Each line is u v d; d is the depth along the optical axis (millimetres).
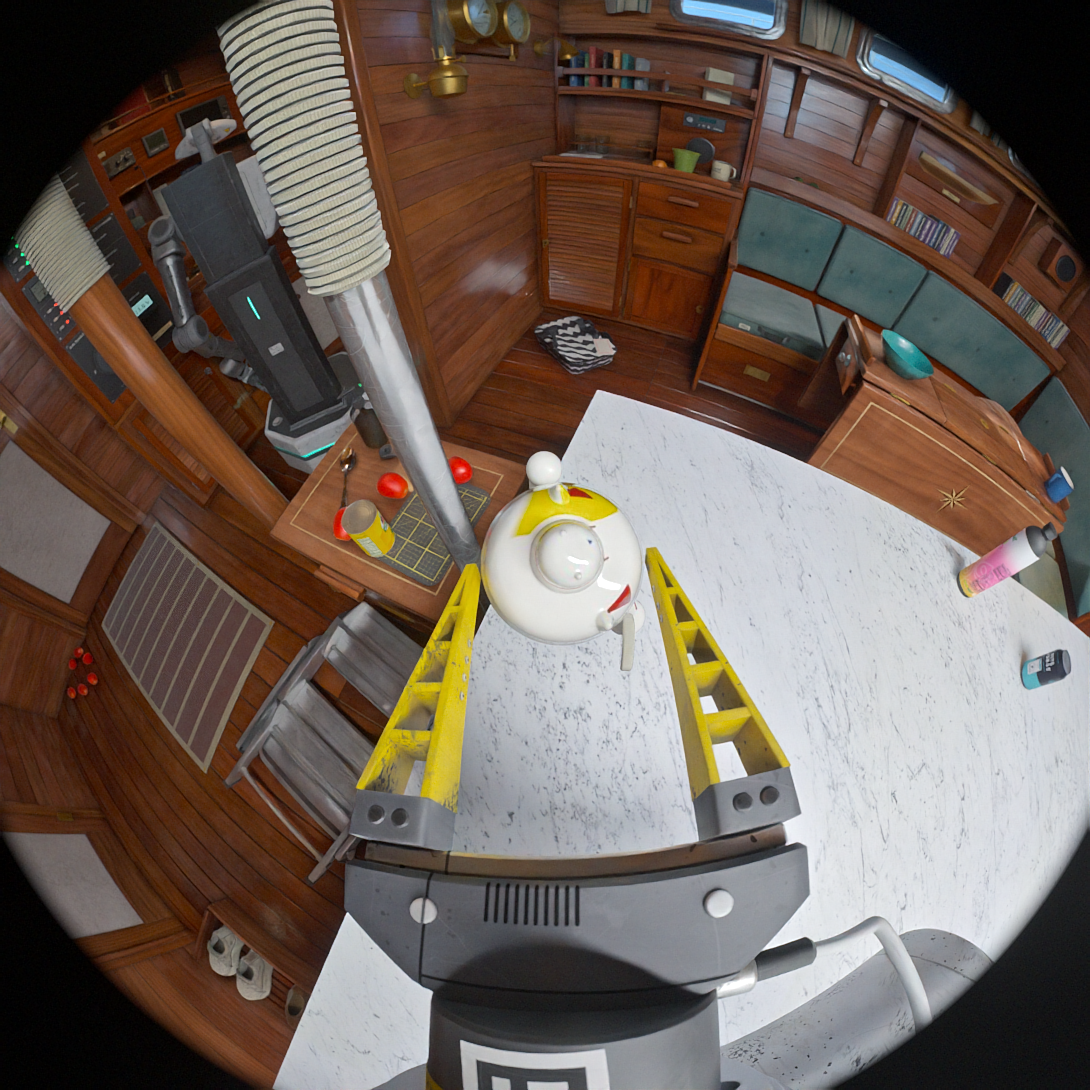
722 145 1000
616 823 329
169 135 473
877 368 658
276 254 771
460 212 981
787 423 1545
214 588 1239
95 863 475
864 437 767
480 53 541
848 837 286
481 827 330
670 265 1385
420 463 296
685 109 908
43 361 594
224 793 886
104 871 484
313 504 826
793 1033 52
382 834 68
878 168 752
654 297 1565
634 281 1528
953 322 976
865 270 1092
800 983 197
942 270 851
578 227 1385
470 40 473
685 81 746
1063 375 637
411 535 775
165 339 890
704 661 105
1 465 531
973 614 391
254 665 1107
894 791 300
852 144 730
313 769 890
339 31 247
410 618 999
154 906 547
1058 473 447
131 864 634
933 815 269
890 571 438
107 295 261
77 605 1073
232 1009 364
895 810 288
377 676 1051
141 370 385
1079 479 583
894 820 282
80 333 540
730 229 1130
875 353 690
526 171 1153
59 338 468
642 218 1236
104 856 542
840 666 385
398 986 229
